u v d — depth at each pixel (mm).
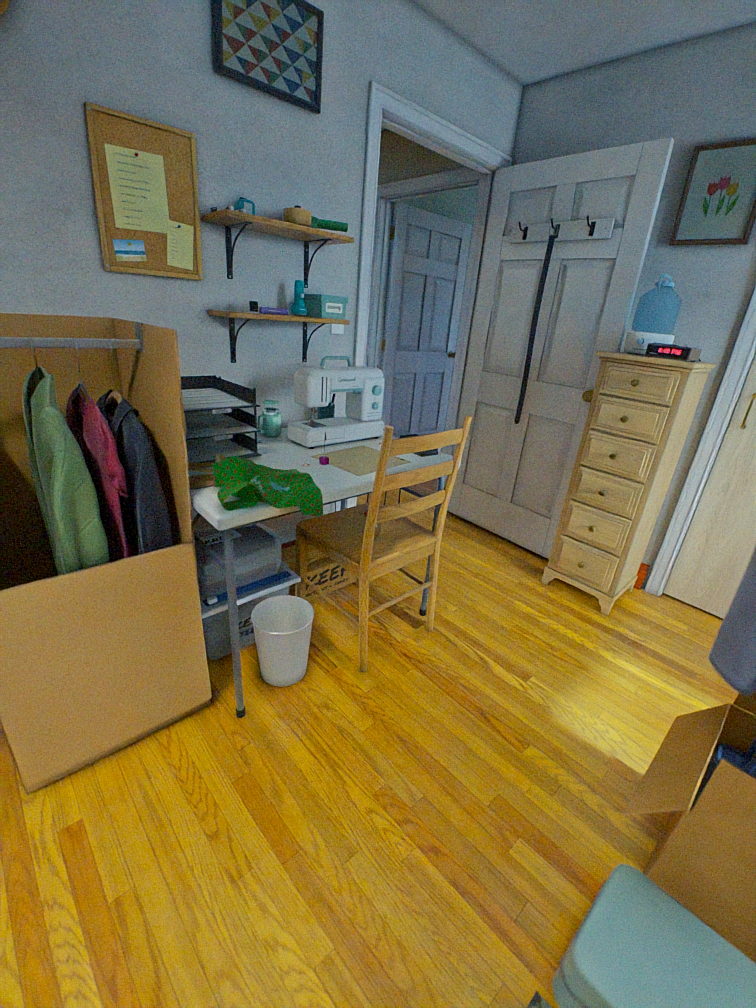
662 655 1856
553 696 1602
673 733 1112
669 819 1056
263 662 1510
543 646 1856
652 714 1554
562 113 2121
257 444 1651
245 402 1438
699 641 1962
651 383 1737
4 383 1221
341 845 1088
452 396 2887
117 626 1117
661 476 1905
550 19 1698
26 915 893
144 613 1157
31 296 1235
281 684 1537
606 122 1995
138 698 1211
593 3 1581
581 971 702
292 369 1901
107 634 1105
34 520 1389
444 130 1980
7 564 1377
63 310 1297
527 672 1707
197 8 1246
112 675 1142
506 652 1804
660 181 1768
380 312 3420
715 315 1869
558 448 2368
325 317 1722
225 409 1350
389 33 1660
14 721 1007
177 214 1400
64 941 862
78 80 1136
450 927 948
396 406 3856
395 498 3246
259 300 1697
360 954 893
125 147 1249
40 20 1045
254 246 1612
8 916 887
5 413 1246
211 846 1059
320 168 1673
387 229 3196
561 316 2207
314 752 1322
